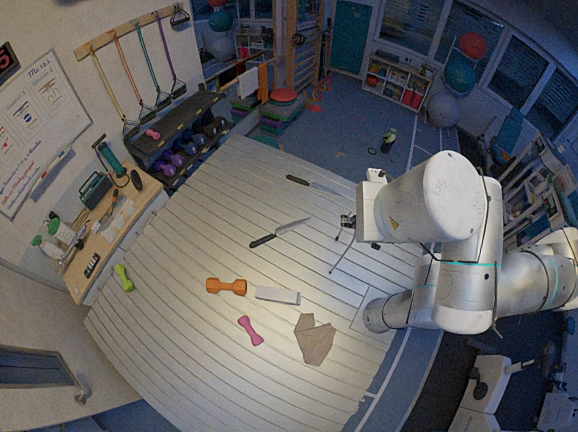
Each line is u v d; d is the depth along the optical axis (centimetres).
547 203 80.7
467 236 16.8
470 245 19.8
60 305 78.6
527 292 15.2
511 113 169.8
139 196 105.7
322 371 69.5
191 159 146.0
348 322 78.9
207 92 145.5
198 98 141.2
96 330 69.0
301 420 57.2
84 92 70.9
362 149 251.3
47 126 58.2
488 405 67.4
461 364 121.8
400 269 89.8
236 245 96.0
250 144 128.8
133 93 102.4
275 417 57.9
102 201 104.1
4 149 38.0
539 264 16.1
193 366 67.7
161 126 124.9
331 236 98.6
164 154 140.6
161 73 112.8
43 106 51.1
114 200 101.9
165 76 117.3
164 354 68.9
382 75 289.7
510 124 177.7
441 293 22.4
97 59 64.9
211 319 78.9
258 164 120.2
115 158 104.5
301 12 182.5
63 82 55.4
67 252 75.1
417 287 48.3
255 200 108.1
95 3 43.1
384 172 38.7
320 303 83.4
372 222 31.1
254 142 129.7
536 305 15.0
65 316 75.4
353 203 107.7
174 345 71.6
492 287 17.1
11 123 37.3
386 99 321.6
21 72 30.7
